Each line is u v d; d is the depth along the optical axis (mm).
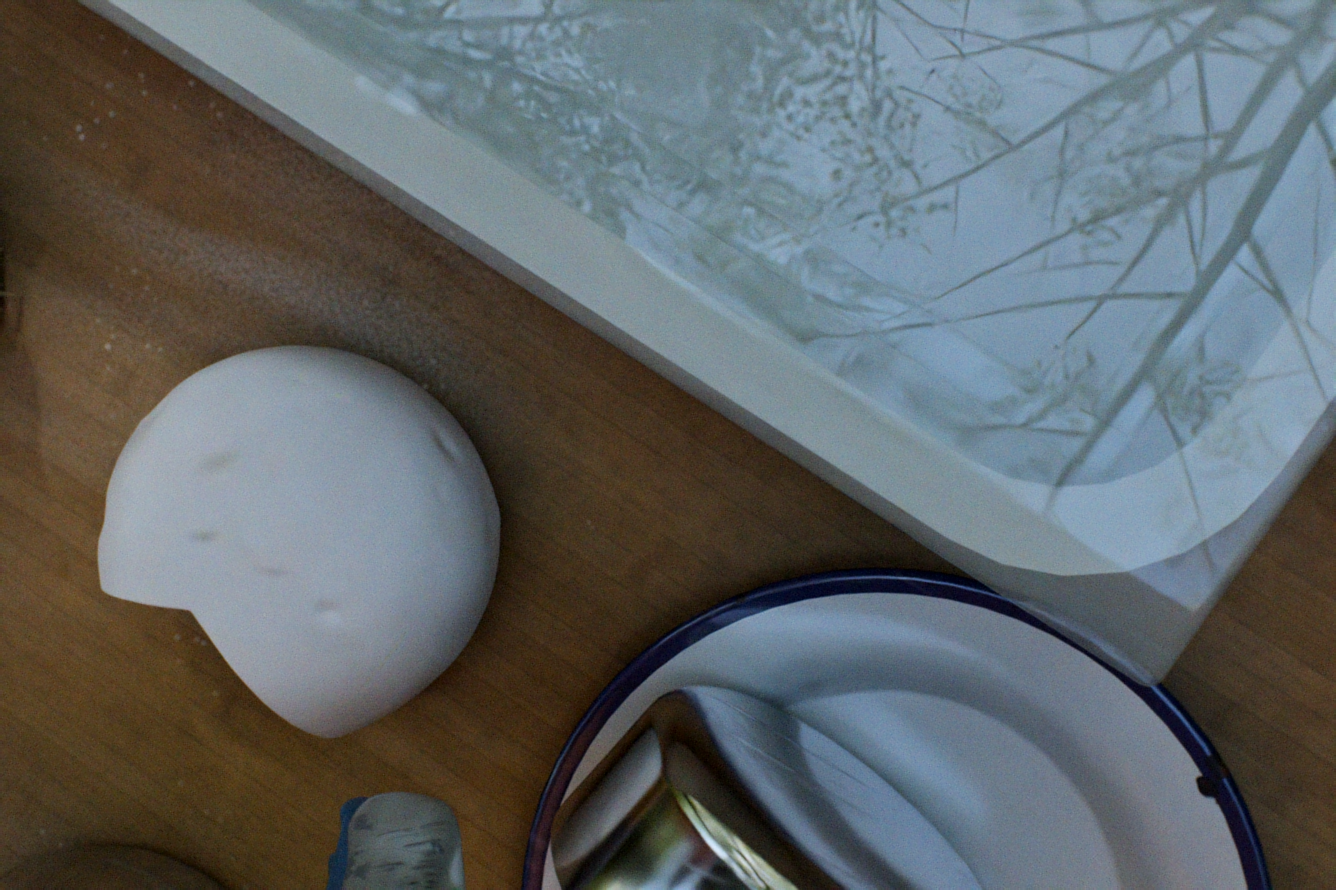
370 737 282
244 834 289
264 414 241
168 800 291
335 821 285
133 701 290
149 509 242
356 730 261
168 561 241
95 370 285
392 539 237
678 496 269
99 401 286
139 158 280
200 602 240
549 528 273
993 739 260
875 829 231
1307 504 251
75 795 294
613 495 271
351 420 240
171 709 289
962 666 251
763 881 199
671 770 212
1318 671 253
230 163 277
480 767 279
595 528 272
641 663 258
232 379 246
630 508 270
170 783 290
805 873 202
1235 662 255
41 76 282
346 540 236
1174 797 246
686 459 268
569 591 274
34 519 290
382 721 282
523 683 277
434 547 241
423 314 274
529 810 278
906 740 263
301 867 287
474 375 273
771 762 228
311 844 286
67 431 287
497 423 273
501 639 276
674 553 270
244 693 286
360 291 275
